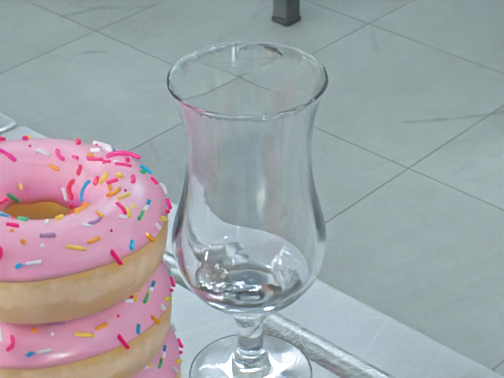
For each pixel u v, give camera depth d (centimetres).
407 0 278.9
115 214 42.1
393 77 249.7
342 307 54.2
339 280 195.8
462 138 230.4
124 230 41.8
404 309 189.8
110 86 247.5
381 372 50.4
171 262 56.5
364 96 243.5
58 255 40.6
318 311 54.0
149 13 274.3
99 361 42.8
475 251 201.8
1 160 45.2
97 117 237.6
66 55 258.4
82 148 46.1
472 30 266.5
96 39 264.3
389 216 210.0
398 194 215.4
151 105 241.2
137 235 42.1
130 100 242.8
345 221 208.9
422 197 214.6
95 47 261.3
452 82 247.9
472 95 243.5
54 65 254.9
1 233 40.8
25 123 235.9
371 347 52.0
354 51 259.0
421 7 275.9
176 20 271.4
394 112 238.4
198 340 52.5
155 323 44.4
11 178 45.3
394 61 255.3
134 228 42.1
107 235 41.4
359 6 276.5
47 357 42.1
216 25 269.3
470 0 278.6
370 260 200.0
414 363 51.2
